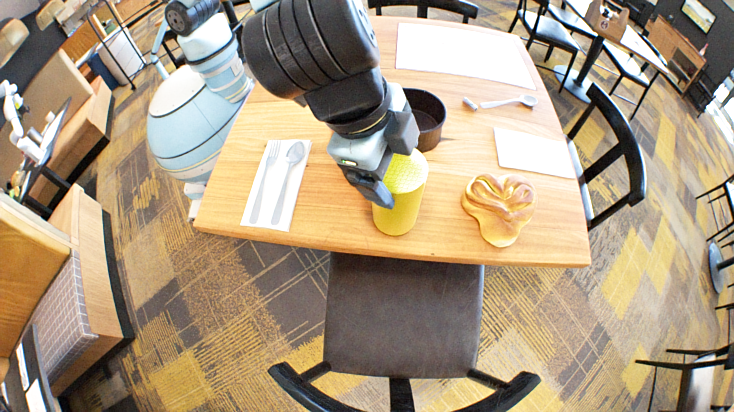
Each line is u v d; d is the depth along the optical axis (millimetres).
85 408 815
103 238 1248
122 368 1003
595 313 984
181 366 1037
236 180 561
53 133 943
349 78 200
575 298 1039
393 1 970
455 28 768
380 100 213
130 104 2062
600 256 1103
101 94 1832
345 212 510
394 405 452
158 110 732
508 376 941
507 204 447
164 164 839
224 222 521
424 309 683
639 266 1029
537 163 521
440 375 608
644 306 922
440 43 724
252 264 1251
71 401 809
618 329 914
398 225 440
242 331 1117
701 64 1048
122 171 1635
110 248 1297
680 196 1158
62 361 623
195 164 849
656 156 1338
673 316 822
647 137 1425
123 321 1069
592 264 1094
